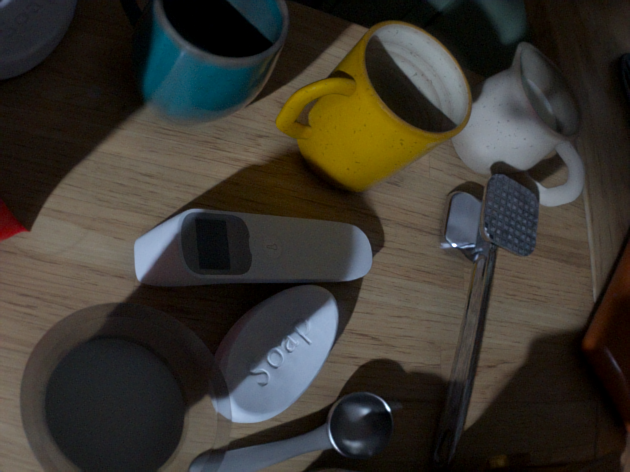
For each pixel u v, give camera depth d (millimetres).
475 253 407
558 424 423
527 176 436
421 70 367
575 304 473
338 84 304
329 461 329
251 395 290
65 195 305
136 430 222
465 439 377
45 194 300
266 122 382
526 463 378
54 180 305
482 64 792
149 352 235
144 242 298
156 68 288
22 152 299
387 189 411
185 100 300
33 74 315
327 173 375
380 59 369
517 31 713
